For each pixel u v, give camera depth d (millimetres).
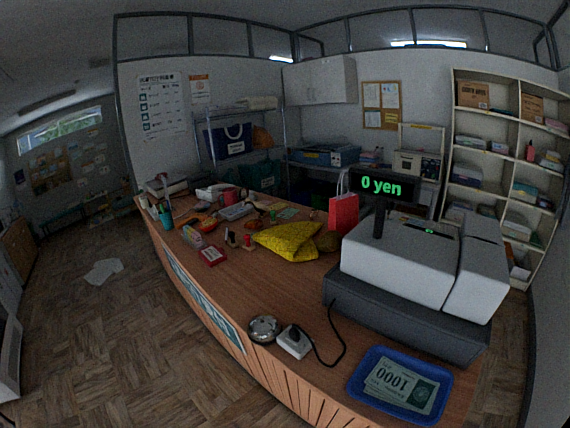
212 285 620
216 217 1064
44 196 2763
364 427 333
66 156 2984
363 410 256
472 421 407
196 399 876
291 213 1028
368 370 332
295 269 665
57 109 2481
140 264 2156
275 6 1589
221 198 1189
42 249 2450
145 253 2367
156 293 1736
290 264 690
